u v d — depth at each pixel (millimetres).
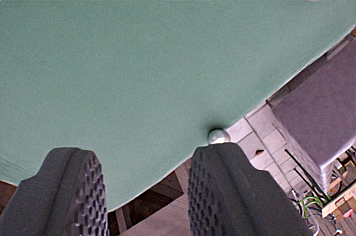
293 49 363
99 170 65
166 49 293
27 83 257
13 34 211
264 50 346
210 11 275
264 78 385
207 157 53
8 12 194
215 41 308
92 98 306
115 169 426
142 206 1571
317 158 966
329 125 982
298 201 3354
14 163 329
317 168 1005
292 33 339
